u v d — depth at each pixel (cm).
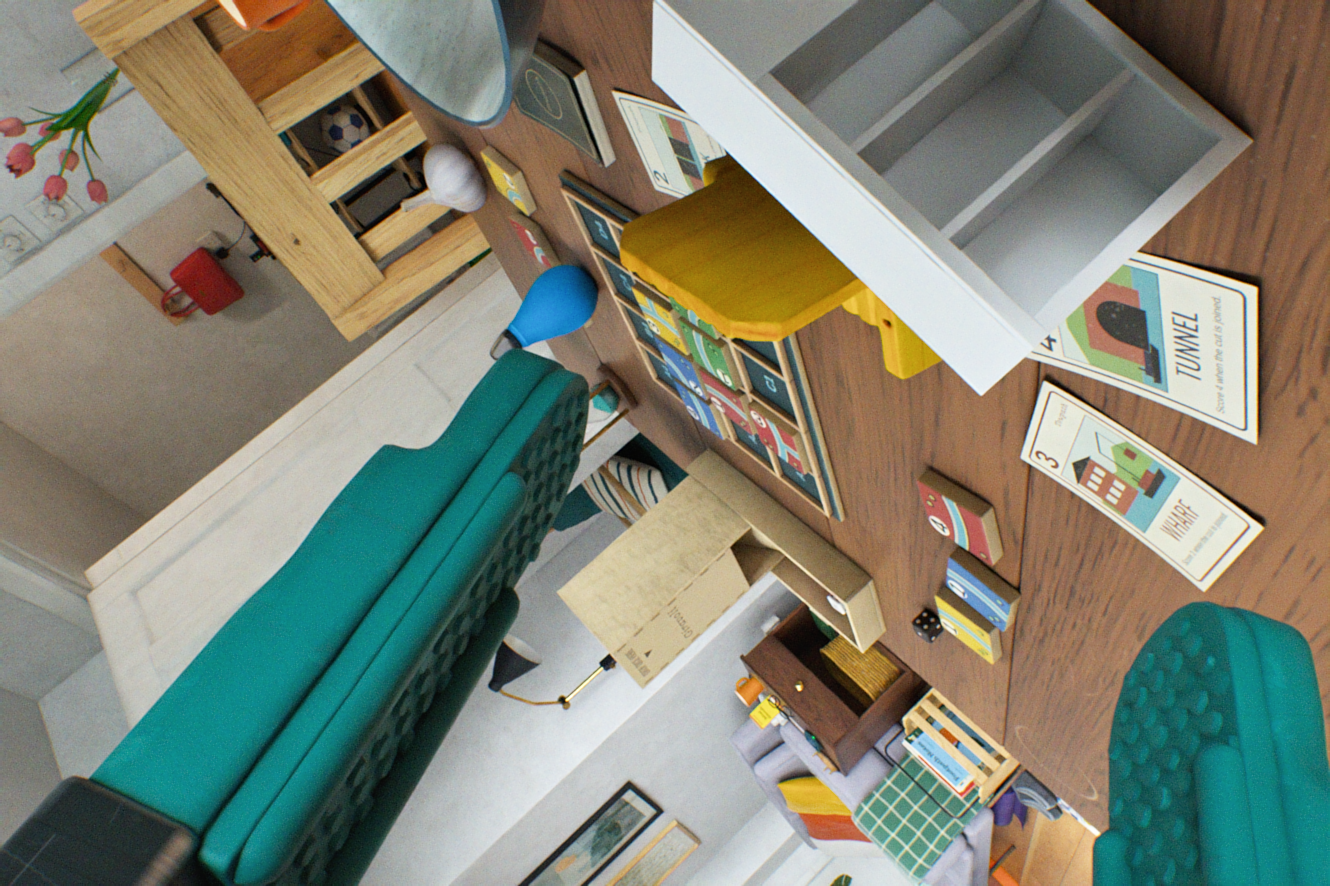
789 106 21.4
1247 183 22.4
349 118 414.7
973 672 67.8
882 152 22.9
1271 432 27.5
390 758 9.7
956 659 68.9
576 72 48.4
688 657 369.3
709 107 23.8
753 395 60.5
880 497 57.9
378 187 469.3
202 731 7.6
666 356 68.2
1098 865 10.7
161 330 439.3
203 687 7.9
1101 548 40.4
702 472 82.7
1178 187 21.1
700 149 44.2
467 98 40.9
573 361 107.1
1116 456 34.6
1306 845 8.4
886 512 59.0
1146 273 27.0
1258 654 10.1
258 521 273.4
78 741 273.1
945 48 25.5
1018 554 47.7
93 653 289.1
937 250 20.5
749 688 358.9
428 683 10.1
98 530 417.5
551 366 11.8
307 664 8.2
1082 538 41.1
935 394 42.8
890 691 338.4
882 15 24.1
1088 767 62.0
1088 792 65.8
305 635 8.4
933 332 22.8
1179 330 27.5
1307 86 19.7
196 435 481.2
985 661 63.8
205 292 429.3
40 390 419.4
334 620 8.6
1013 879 550.1
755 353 55.6
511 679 332.2
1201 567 34.9
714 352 58.8
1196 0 20.3
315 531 9.3
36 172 208.9
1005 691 64.9
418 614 8.9
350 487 9.8
